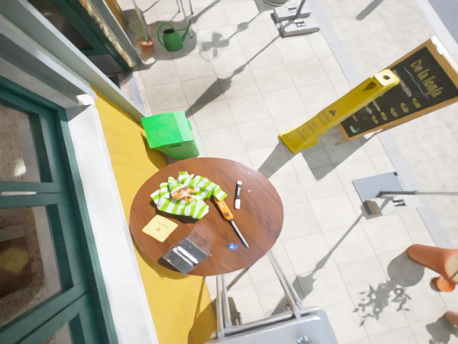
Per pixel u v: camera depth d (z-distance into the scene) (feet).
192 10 6.027
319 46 6.032
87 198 1.947
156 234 1.957
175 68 5.769
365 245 4.911
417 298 4.701
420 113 3.469
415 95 3.455
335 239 4.922
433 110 3.560
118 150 2.686
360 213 5.064
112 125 2.780
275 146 5.363
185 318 2.863
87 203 1.937
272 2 6.304
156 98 5.556
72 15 3.808
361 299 4.666
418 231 5.011
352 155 5.368
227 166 2.117
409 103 3.576
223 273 1.907
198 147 5.304
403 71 3.478
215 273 1.906
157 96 5.569
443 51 2.975
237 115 5.515
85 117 2.113
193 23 6.084
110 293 1.787
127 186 2.571
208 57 5.869
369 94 2.603
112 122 2.814
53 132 1.932
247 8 6.246
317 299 4.643
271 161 5.277
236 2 6.284
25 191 1.455
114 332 1.707
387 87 2.624
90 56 4.883
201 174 2.093
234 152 5.302
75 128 2.086
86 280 1.696
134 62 5.582
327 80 5.806
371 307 4.638
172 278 2.916
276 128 5.477
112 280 1.808
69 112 2.119
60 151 1.933
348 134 4.944
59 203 1.709
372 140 5.468
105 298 1.743
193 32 6.020
